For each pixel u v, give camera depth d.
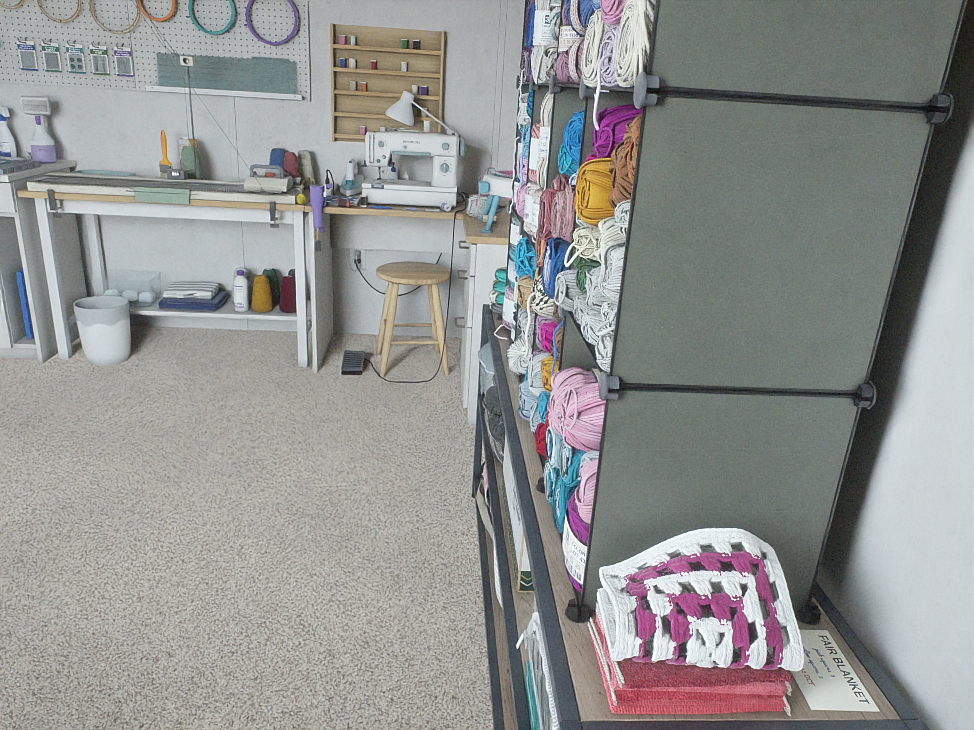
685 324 0.796
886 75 0.717
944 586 0.813
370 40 3.338
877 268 0.787
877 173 0.750
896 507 0.901
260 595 1.898
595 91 0.994
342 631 1.795
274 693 1.604
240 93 3.329
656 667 0.788
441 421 2.924
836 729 0.783
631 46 0.709
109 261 3.631
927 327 0.855
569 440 1.004
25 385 3.009
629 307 0.785
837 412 0.846
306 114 3.444
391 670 1.683
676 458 0.855
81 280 3.542
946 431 0.818
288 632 1.785
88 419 2.756
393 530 2.205
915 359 0.875
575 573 0.942
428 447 2.711
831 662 0.874
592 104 1.001
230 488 2.372
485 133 3.522
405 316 3.823
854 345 0.817
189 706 1.557
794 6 0.689
